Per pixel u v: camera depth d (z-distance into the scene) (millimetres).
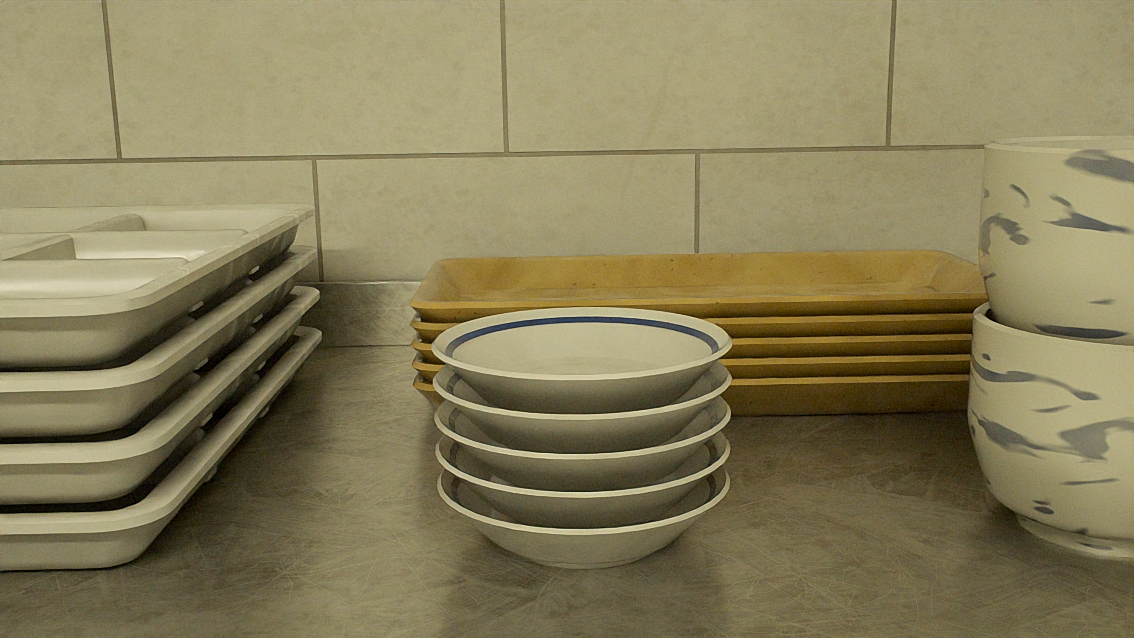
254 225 514
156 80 560
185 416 325
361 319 583
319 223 577
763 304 428
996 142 335
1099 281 289
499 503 304
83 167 568
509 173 574
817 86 568
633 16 559
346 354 569
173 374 341
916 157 577
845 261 534
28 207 520
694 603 291
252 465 403
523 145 571
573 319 361
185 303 354
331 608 291
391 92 564
